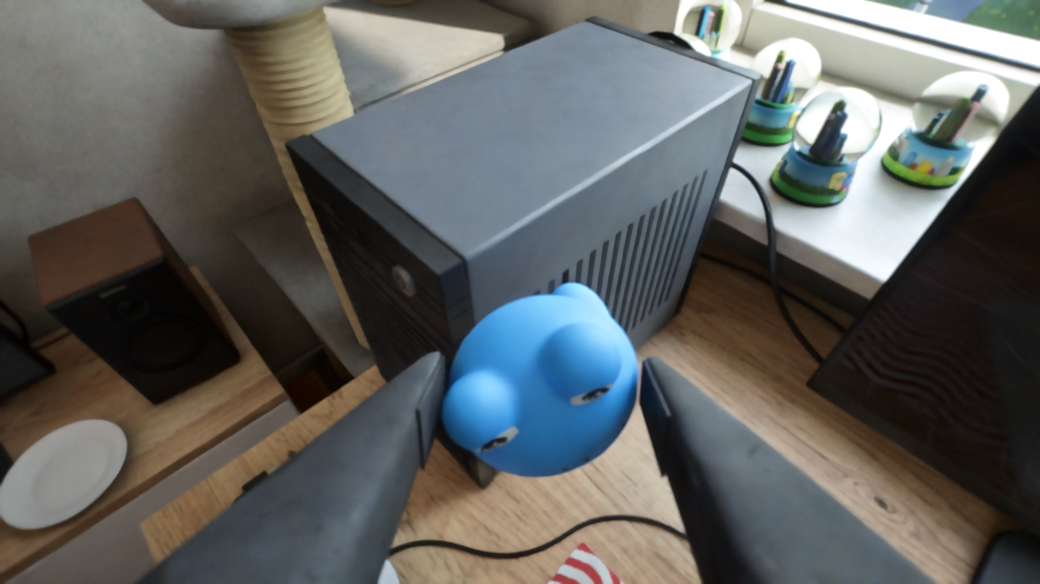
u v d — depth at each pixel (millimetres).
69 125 746
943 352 255
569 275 298
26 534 634
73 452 697
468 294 239
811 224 431
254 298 1130
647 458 422
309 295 838
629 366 160
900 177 466
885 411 299
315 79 457
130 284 620
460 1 833
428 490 408
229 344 771
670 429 131
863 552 85
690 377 473
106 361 658
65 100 727
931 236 232
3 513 633
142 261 626
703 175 355
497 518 392
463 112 306
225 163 927
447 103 314
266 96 457
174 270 656
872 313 273
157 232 703
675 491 125
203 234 972
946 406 269
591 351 138
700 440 118
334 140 288
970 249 223
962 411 264
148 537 389
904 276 250
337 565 86
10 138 709
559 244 270
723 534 94
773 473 106
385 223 238
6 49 660
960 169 447
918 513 387
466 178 260
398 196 252
